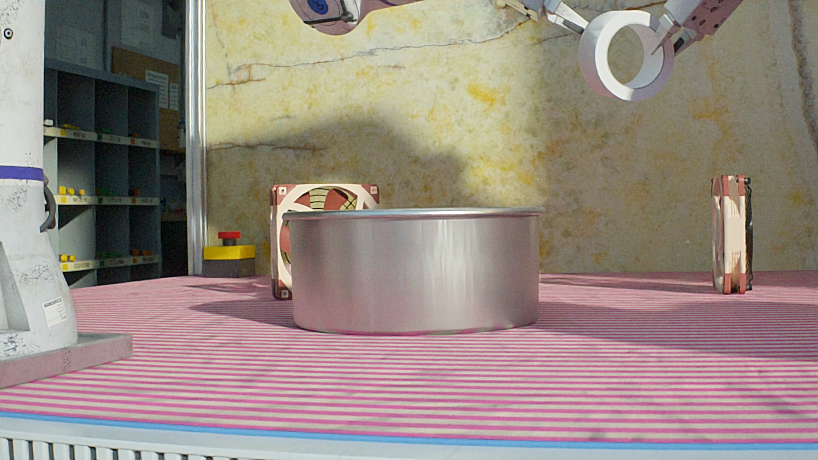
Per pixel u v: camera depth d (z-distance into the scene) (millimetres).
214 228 1913
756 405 506
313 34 1855
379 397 568
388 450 449
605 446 441
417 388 596
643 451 431
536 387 589
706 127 1675
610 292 1286
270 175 1881
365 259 864
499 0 1763
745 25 1653
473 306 868
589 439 446
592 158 1726
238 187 1899
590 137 1727
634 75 1705
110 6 5706
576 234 1736
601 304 1119
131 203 4825
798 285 1307
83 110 4506
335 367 686
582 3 1725
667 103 1691
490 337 840
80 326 972
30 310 630
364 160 1833
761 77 1648
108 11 5685
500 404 538
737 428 454
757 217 1655
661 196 1697
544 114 1747
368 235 862
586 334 843
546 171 1748
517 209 886
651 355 705
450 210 853
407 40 1808
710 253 1677
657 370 637
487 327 875
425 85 1801
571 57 1732
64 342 662
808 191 1631
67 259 4280
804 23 1626
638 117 1704
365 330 866
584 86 1728
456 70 1786
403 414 517
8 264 628
